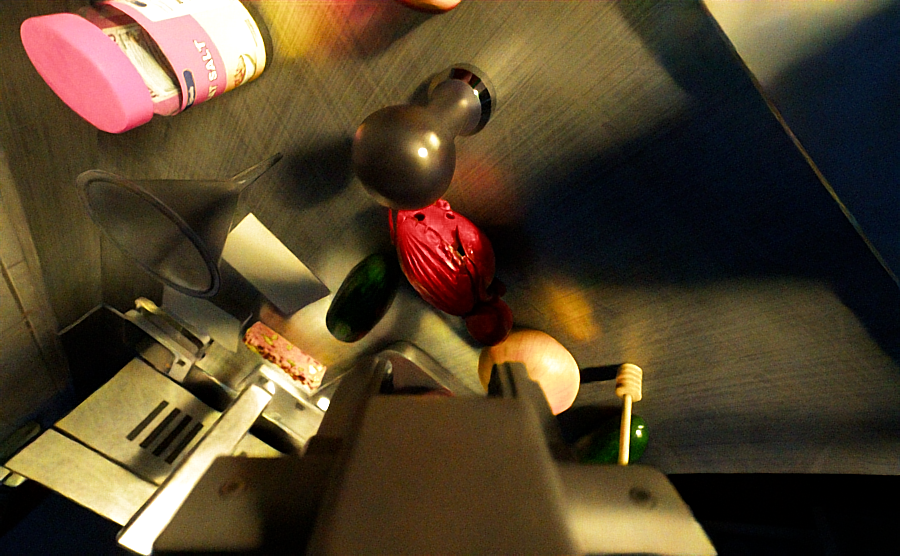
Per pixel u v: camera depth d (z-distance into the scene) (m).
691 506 2.187
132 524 0.550
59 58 0.192
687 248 0.253
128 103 0.199
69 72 0.196
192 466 0.608
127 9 0.202
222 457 0.082
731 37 0.166
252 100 0.309
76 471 0.771
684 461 0.404
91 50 0.184
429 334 0.428
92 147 0.422
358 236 0.367
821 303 0.244
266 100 0.304
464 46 0.225
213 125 0.344
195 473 0.607
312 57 0.265
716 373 0.312
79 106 0.211
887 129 0.168
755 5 0.158
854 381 0.271
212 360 0.774
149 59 0.250
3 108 0.314
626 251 0.271
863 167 0.179
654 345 0.317
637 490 0.078
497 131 0.250
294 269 0.444
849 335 0.251
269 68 0.284
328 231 0.379
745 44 0.166
